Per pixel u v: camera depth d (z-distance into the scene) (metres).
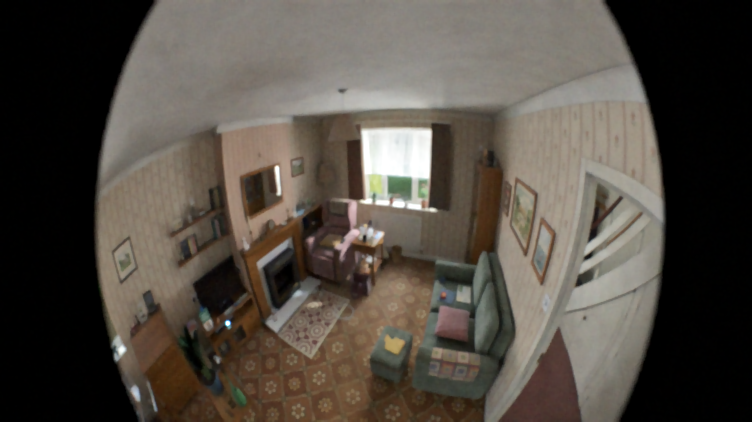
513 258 1.657
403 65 1.032
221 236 1.904
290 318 2.614
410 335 2.034
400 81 1.418
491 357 1.342
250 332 2.120
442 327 1.801
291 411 1.443
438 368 1.431
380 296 3.104
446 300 2.268
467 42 0.606
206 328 1.444
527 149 1.356
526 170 1.405
